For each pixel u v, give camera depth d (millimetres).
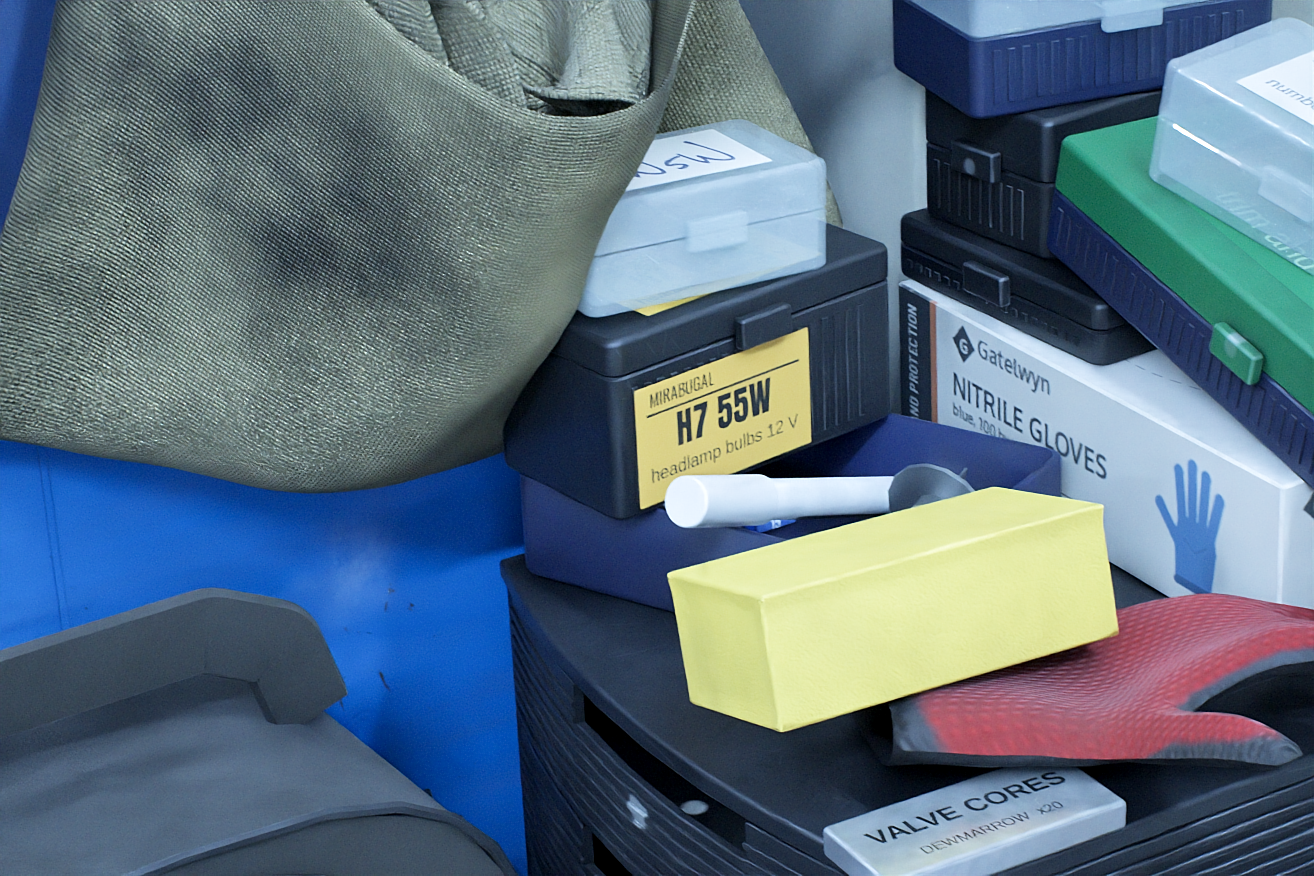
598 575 1222
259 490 1287
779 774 1100
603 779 1175
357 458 1185
